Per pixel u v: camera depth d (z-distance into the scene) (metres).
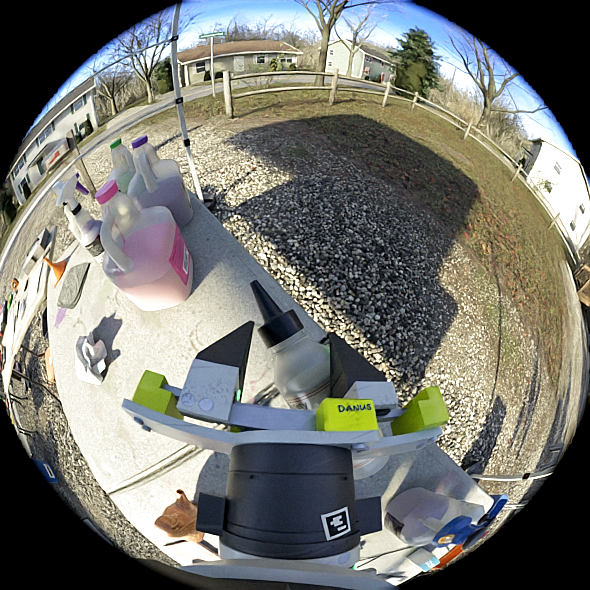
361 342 1.180
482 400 0.982
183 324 0.410
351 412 0.075
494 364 1.106
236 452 0.066
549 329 1.291
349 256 1.487
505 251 1.792
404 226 1.679
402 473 0.282
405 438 0.077
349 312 1.283
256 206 1.658
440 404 0.086
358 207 1.745
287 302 0.449
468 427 0.897
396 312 1.296
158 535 0.133
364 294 1.341
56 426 0.549
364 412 0.076
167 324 0.407
